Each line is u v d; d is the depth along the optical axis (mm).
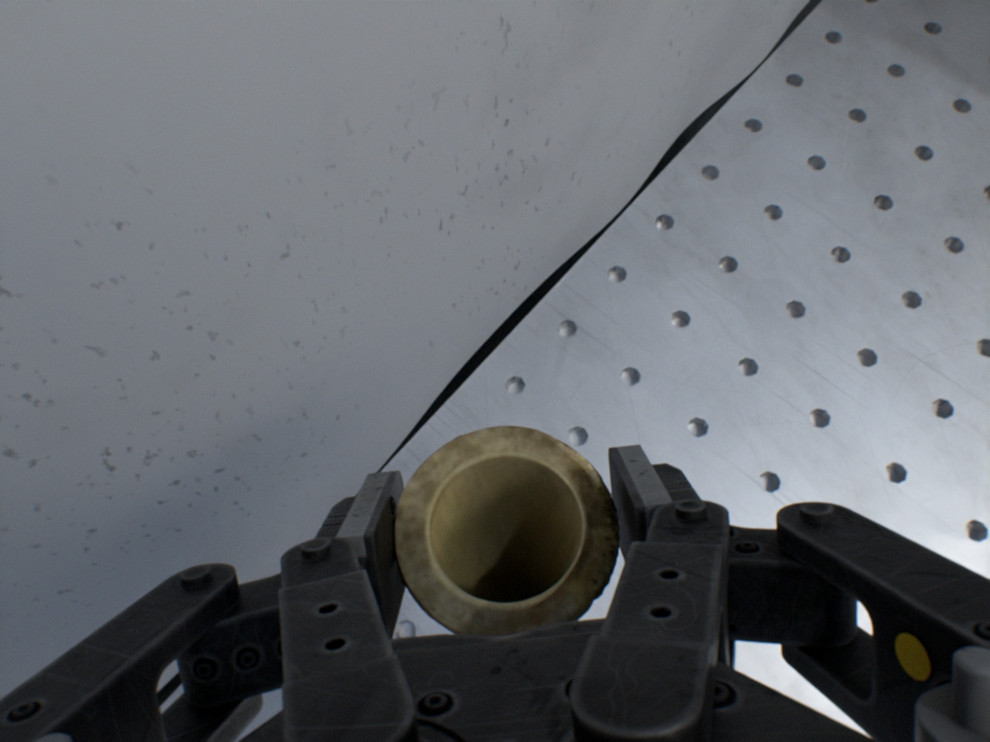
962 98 526
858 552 103
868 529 109
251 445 337
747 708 76
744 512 440
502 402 482
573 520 160
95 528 285
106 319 226
